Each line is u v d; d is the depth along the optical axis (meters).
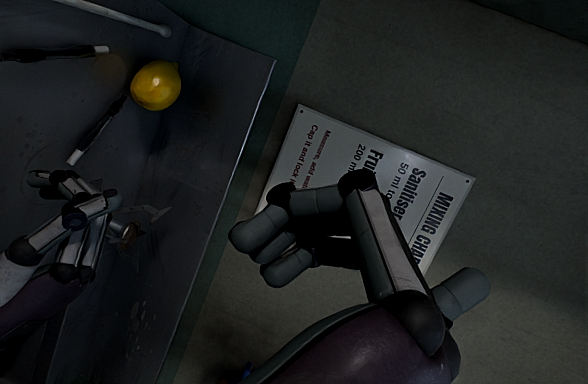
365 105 0.518
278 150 0.552
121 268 0.616
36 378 0.567
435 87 0.497
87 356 0.659
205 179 0.562
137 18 0.408
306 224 0.145
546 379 0.529
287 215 0.134
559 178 0.485
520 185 0.495
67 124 0.383
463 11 0.476
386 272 0.086
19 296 0.230
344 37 0.509
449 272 0.531
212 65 0.532
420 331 0.073
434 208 0.511
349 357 0.067
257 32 0.530
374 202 0.112
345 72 0.516
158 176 0.577
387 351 0.068
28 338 0.557
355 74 0.514
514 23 0.467
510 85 0.479
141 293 0.617
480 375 0.546
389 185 0.518
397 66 0.502
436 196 0.508
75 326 0.579
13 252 0.223
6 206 0.352
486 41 0.476
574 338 0.513
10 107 0.312
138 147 0.535
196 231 0.579
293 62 0.527
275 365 0.071
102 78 0.404
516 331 0.526
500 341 0.533
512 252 0.511
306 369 0.067
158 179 0.577
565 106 0.471
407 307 0.076
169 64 0.456
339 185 0.125
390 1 0.491
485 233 0.514
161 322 0.618
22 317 0.234
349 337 0.070
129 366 0.645
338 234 0.143
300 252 0.149
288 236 0.144
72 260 0.248
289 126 0.543
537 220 0.498
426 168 0.505
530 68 0.472
